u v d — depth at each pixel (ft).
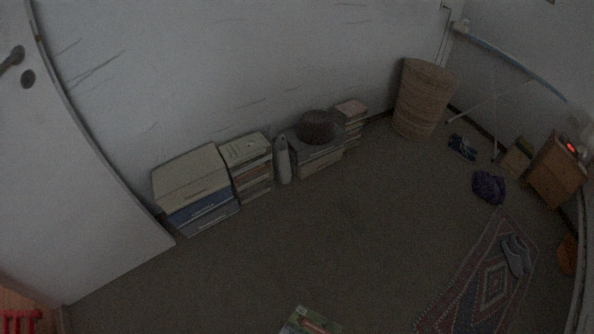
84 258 2.060
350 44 3.135
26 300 1.912
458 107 5.723
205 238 3.310
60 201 1.432
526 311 2.234
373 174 4.137
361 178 4.071
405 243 3.267
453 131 5.241
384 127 5.093
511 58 2.723
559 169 2.662
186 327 2.462
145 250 2.814
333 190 3.896
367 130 4.982
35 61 0.563
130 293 2.644
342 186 3.951
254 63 2.574
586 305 0.873
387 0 2.676
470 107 5.322
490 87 4.354
